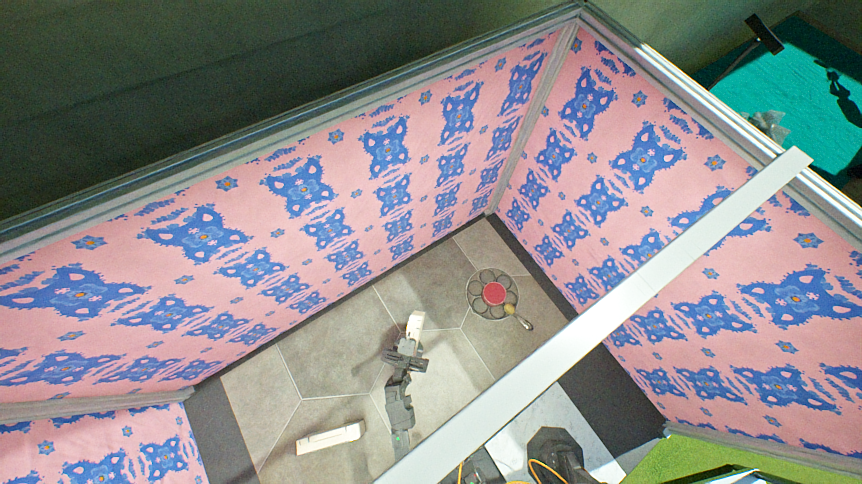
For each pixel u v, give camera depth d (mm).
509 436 1128
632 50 616
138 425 913
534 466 1090
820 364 649
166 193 445
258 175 550
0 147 497
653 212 791
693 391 998
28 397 669
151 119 576
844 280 549
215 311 823
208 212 552
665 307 917
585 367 1257
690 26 1609
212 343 957
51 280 484
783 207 567
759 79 1825
